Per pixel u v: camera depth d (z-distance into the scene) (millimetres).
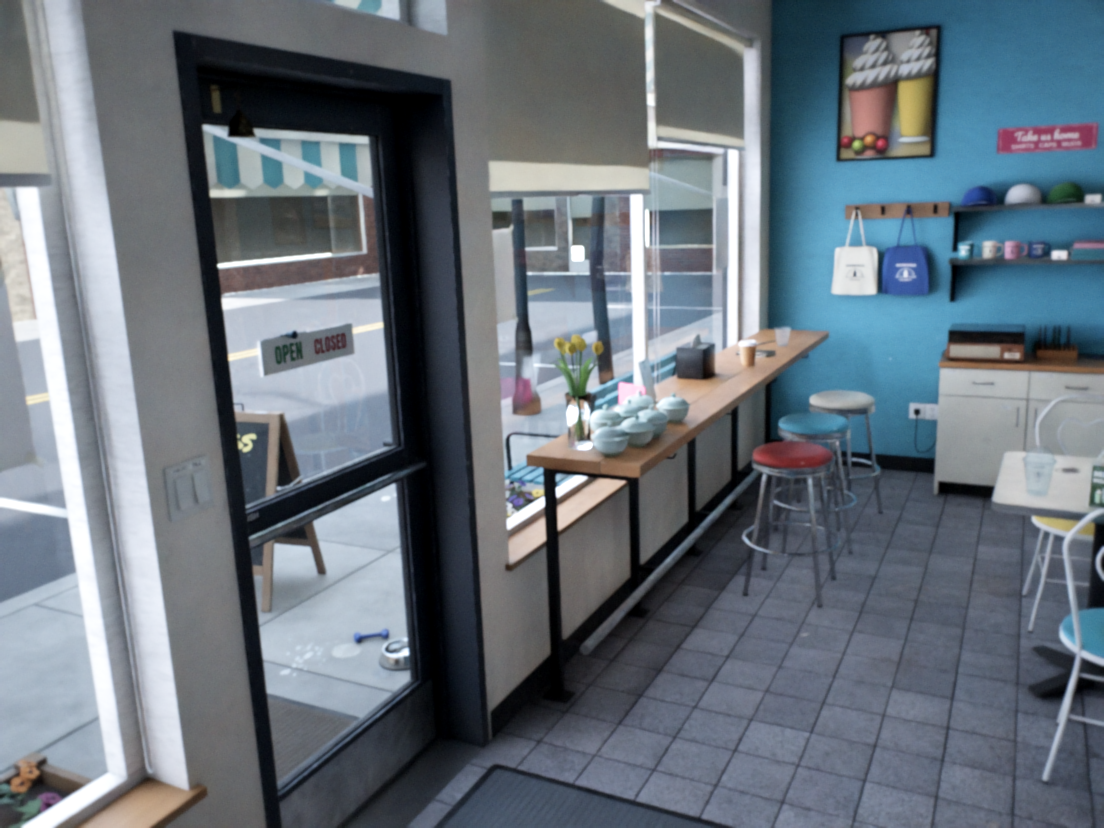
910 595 4172
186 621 1962
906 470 6010
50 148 1757
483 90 2871
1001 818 2678
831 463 4078
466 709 3118
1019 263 5237
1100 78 5114
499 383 3074
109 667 1949
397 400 2860
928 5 5411
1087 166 5226
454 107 2735
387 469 2822
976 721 3169
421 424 2938
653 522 4480
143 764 2040
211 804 2058
